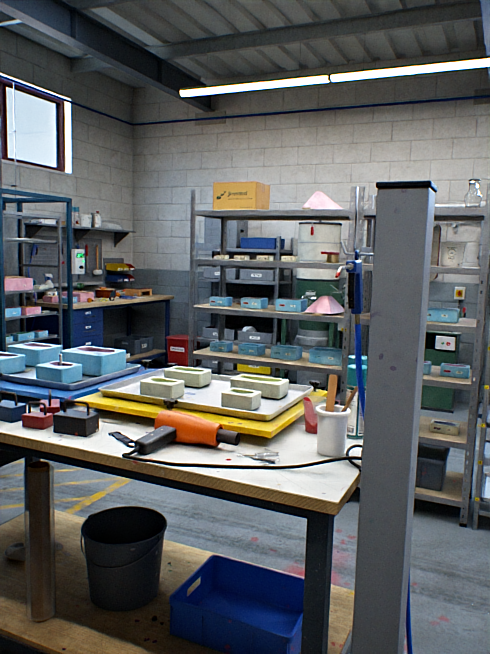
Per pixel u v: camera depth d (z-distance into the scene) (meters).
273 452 1.478
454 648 2.105
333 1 4.520
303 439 1.617
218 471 1.358
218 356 3.585
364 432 1.189
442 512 3.240
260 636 1.611
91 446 1.507
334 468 1.401
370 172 5.945
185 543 2.809
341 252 6.159
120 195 6.975
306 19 4.837
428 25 4.591
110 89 6.651
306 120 6.168
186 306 7.031
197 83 6.304
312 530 1.267
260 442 1.580
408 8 4.563
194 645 1.700
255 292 6.627
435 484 3.192
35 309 4.932
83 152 6.323
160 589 1.977
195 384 1.976
